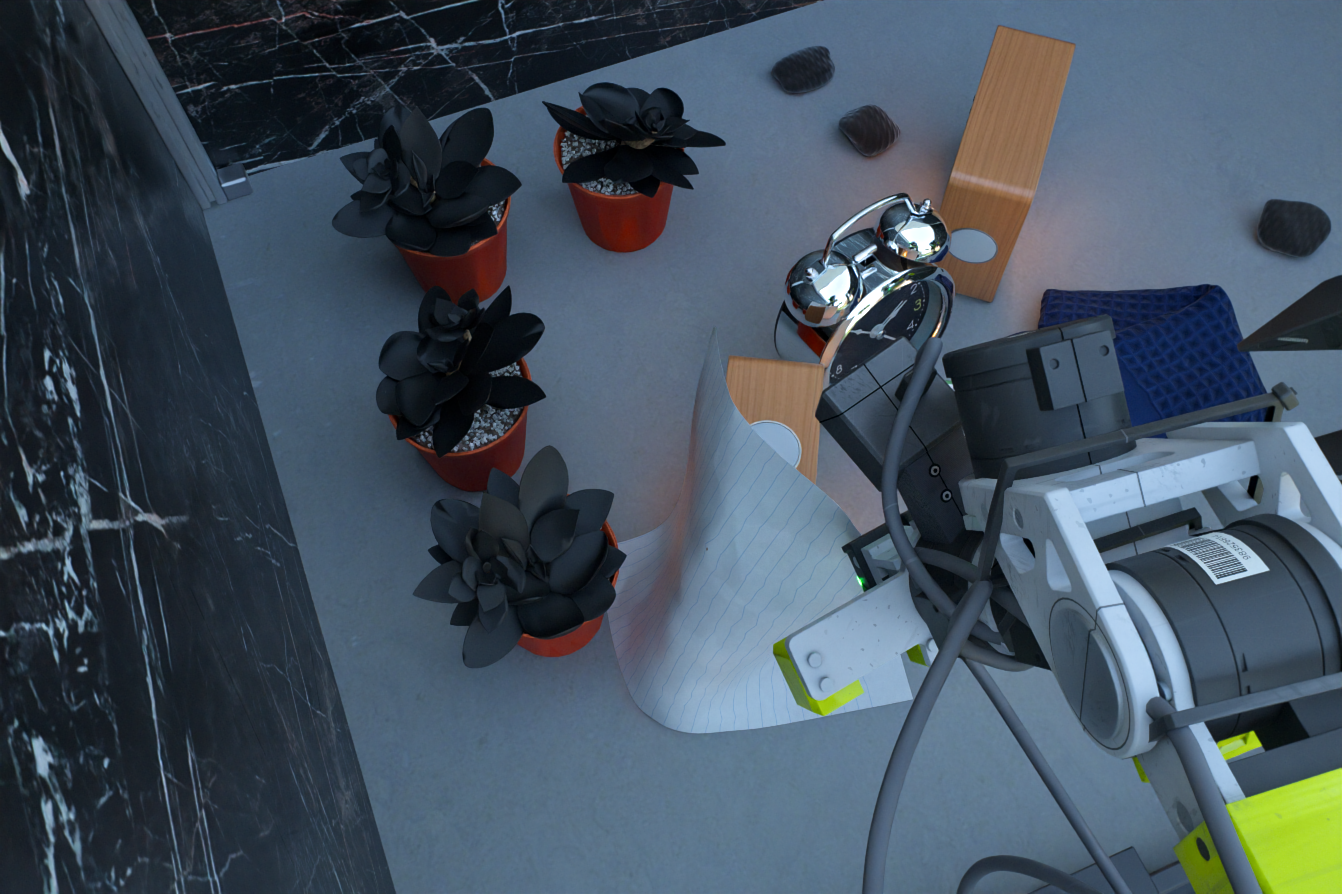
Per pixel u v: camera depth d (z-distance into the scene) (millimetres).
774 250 885
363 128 924
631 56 970
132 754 353
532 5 887
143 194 691
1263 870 284
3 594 305
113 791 329
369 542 781
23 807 274
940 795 706
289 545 750
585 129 786
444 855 692
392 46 869
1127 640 311
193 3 778
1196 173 916
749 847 693
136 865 326
